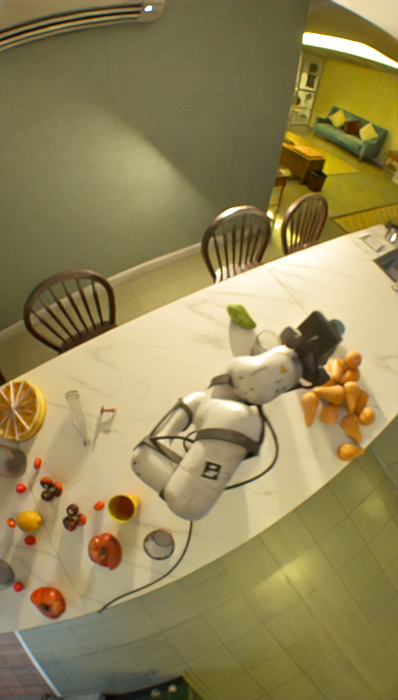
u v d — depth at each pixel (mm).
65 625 982
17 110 816
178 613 1123
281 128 1731
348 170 4098
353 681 736
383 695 583
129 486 748
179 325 1043
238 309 1019
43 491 687
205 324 1050
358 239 1412
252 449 355
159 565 629
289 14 835
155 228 2061
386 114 3718
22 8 325
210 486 335
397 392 930
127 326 1033
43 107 887
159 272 2411
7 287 1658
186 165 1698
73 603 530
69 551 621
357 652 884
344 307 1130
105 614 1073
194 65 1054
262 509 728
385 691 605
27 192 1235
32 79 724
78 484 735
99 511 699
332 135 4580
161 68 1002
